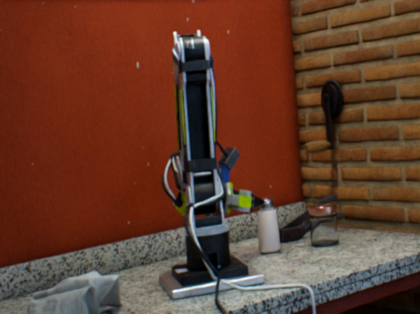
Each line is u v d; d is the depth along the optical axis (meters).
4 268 1.845
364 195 2.254
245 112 2.332
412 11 2.096
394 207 2.178
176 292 1.651
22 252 1.893
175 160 1.971
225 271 1.709
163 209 2.140
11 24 1.900
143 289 1.781
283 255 1.996
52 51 1.961
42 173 1.931
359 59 2.244
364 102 2.244
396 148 2.157
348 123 2.295
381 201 2.213
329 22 2.334
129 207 2.076
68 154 1.975
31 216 1.910
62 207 1.960
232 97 2.304
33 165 1.918
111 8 2.068
